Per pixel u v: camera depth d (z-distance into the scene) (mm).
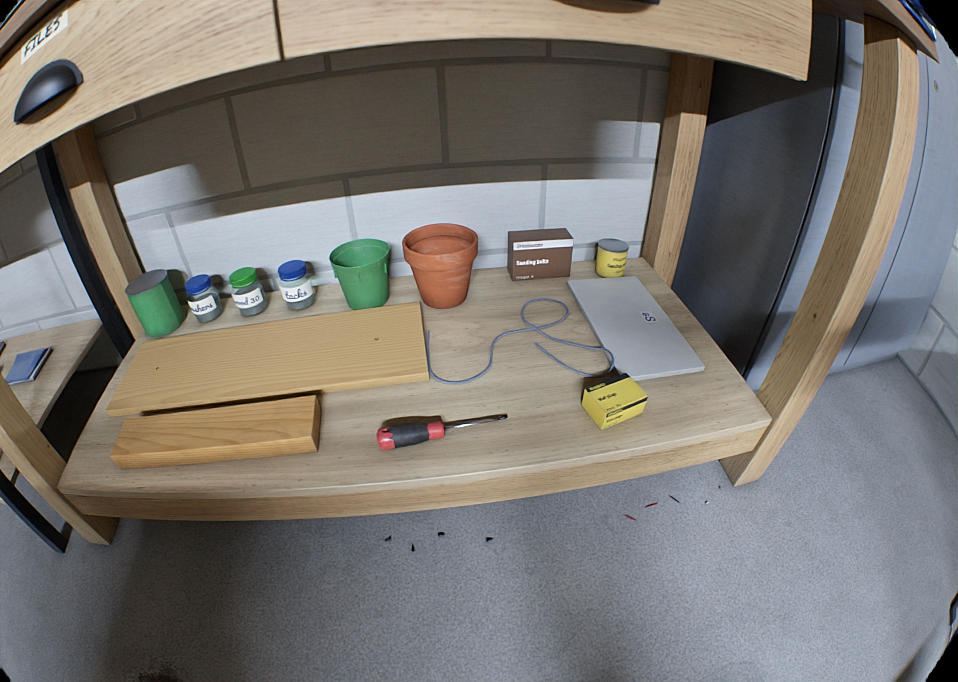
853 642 451
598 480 665
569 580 655
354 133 837
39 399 723
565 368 765
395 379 743
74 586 575
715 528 698
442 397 722
